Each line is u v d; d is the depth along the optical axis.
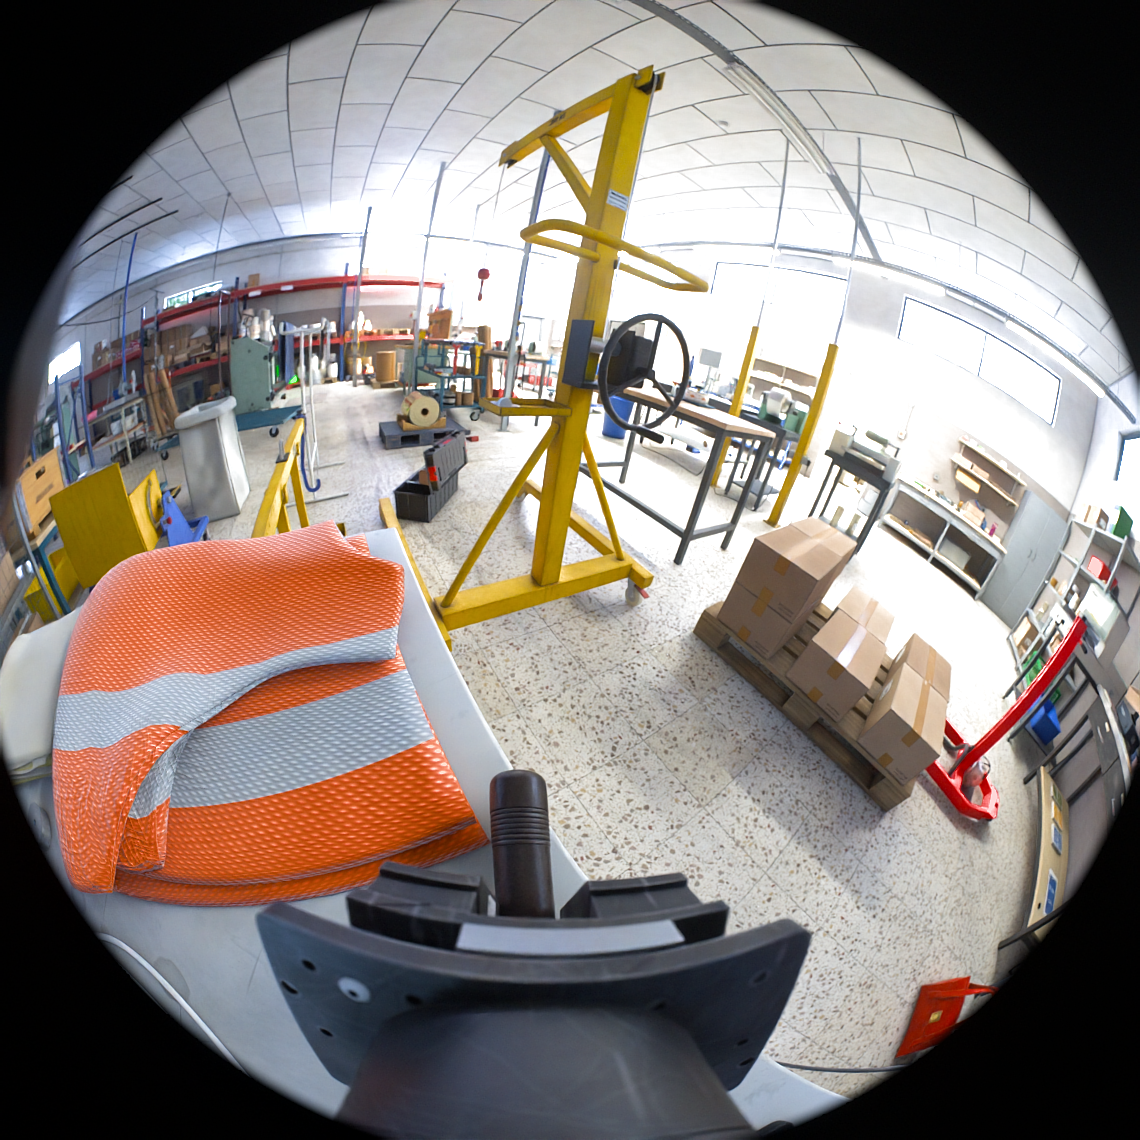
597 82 1.057
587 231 0.516
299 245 4.707
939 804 0.778
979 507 2.829
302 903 0.089
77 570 0.495
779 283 4.559
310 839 0.115
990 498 2.696
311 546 0.252
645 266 6.777
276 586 0.219
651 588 1.799
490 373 4.491
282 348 1.473
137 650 0.119
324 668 0.199
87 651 0.080
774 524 2.899
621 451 3.929
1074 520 1.036
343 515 1.906
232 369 3.280
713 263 5.349
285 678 0.184
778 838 0.795
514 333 3.271
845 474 5.836
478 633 1.359
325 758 0.153
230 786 0.115
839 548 1.338
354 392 5.574
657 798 0.913
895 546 3.486
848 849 0.723
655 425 0.971
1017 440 2.045
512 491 1.046
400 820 0.139
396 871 0.060
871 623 1.244
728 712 1.211
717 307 5.723
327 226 4.291
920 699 0.874
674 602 1.731
